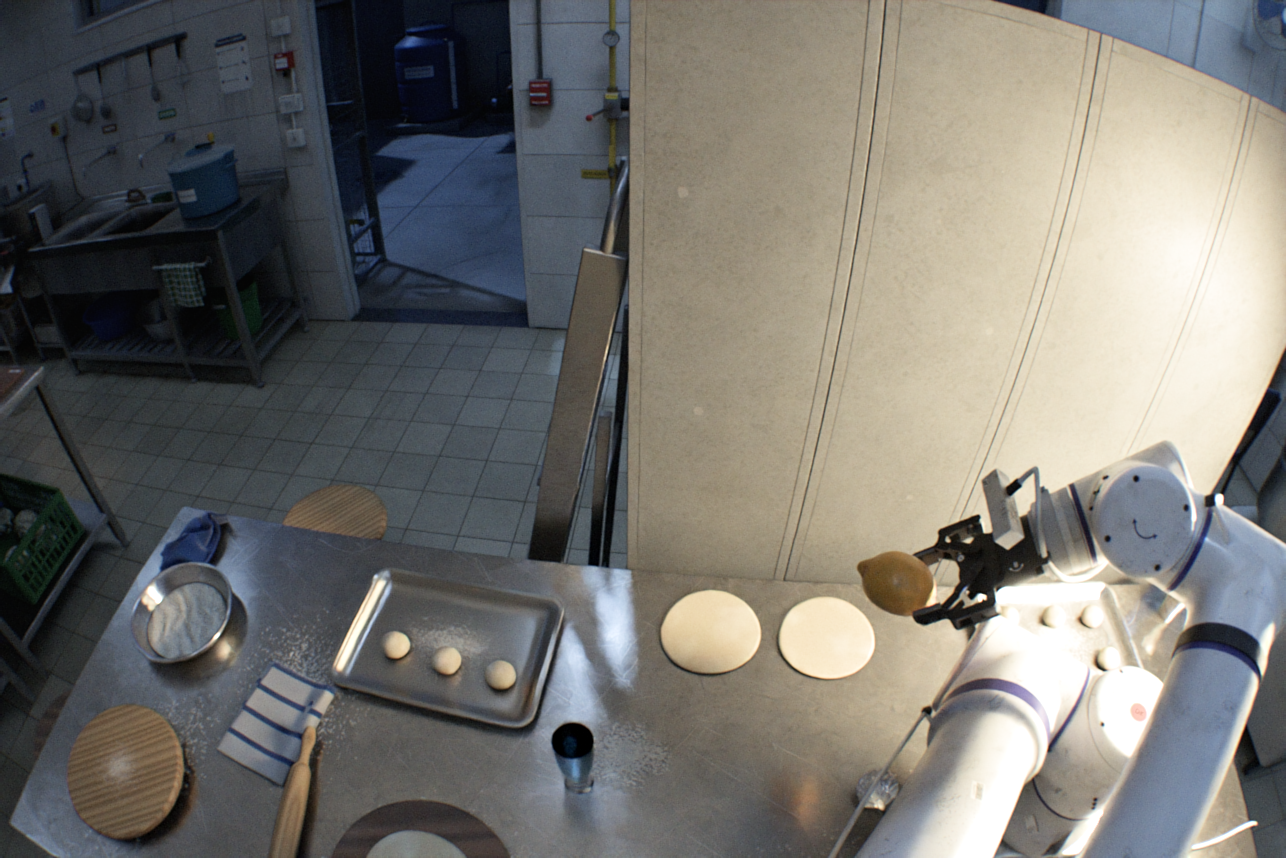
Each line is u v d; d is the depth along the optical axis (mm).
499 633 1121
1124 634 1032
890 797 866
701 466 1130
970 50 676
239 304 2820
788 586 1203
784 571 1269
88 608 1983
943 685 786
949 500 1116
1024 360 929
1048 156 736
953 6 646
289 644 1077
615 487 1737
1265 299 769
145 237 2598
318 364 3241
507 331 3452
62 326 3042
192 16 2504
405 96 6518
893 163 786
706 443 1100
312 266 3374
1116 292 831
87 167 2782
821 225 854
